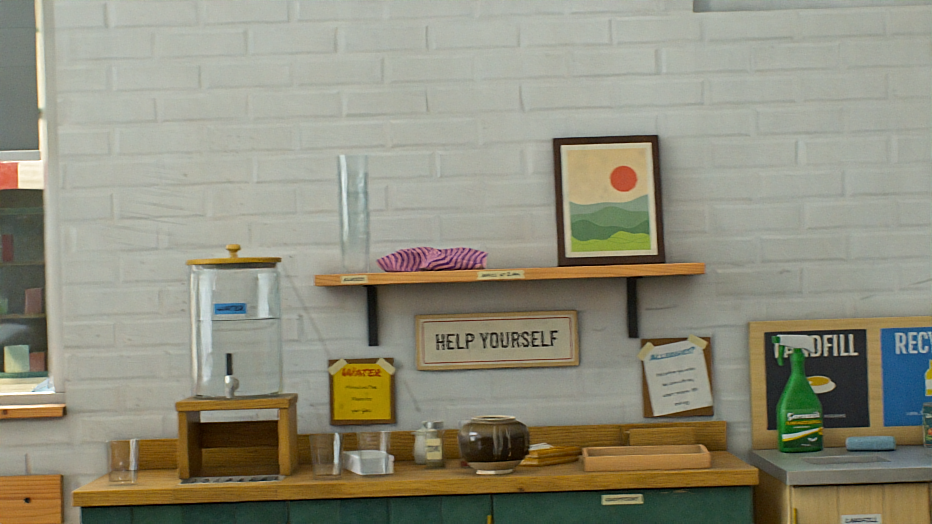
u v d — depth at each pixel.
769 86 4.886
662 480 4.361
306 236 4.877
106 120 4.878
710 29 4.887
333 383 4.864
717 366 4.878
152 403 4.871
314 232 4.877
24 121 4.955
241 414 4.872
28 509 4.841
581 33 4.886
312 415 4.872
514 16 4.885
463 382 4.875
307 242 4.877
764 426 4.855
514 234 4.879
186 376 4.872
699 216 4.882
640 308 4.879
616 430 4.855
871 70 4.888
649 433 4.682
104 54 4.880
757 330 4.857
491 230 4.879
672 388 4.867
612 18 4.886
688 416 4.876
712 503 4.382
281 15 4.883
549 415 4.875
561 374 4.876
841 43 4.888
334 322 4.875
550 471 4.462
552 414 4.875
